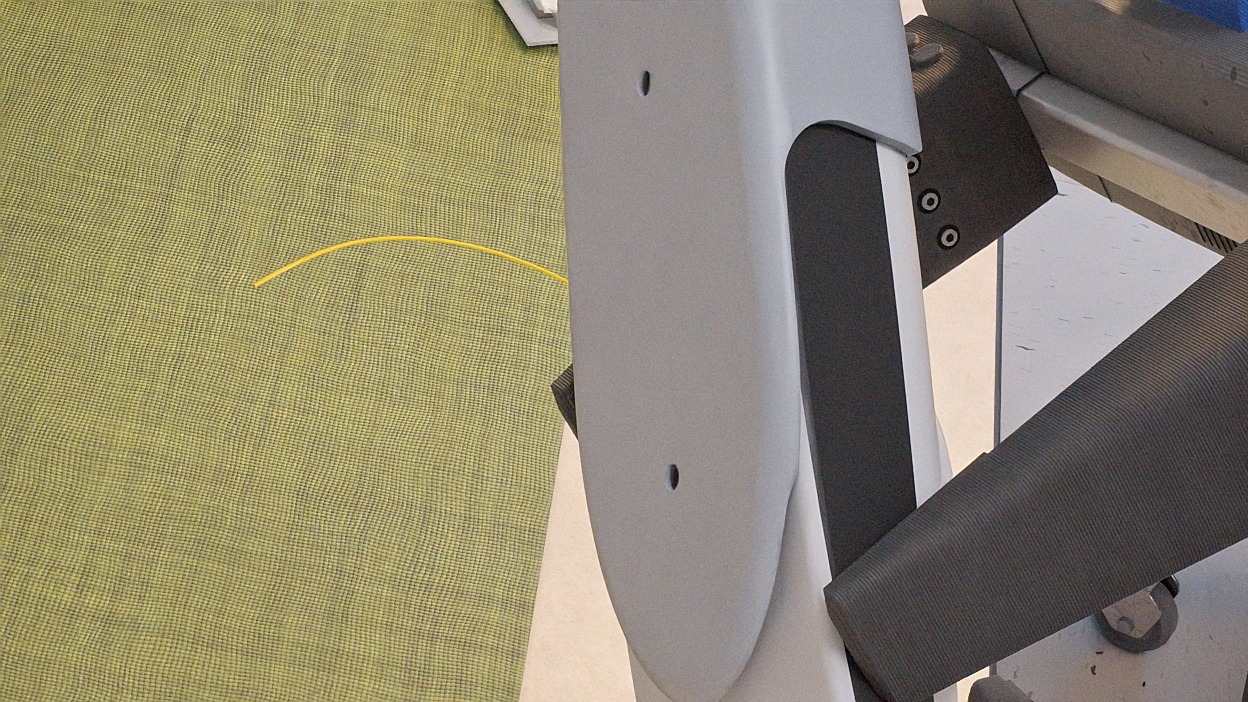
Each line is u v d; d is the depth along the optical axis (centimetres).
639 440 43.4
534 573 85.3
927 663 40.4
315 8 101.2
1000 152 47.8
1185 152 44.5
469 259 93.9
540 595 85.1
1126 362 40.3
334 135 96.8
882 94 42.3
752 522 41.1
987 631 40.4
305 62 99.1
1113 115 46.0
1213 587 214.1
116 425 86.4
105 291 90.0
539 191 96.8
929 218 47.6
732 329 41.6
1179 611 211.8
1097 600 40.6
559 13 45.7
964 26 49.3
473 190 96.2
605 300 44.3
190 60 98.1
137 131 95.3
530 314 92.7
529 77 100.7
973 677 85.9
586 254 44.8
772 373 40.9
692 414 42.3
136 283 90.5
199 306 90.3
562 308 93.2
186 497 84.9
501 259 94.2
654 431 43.1
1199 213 44.6
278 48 99.4
